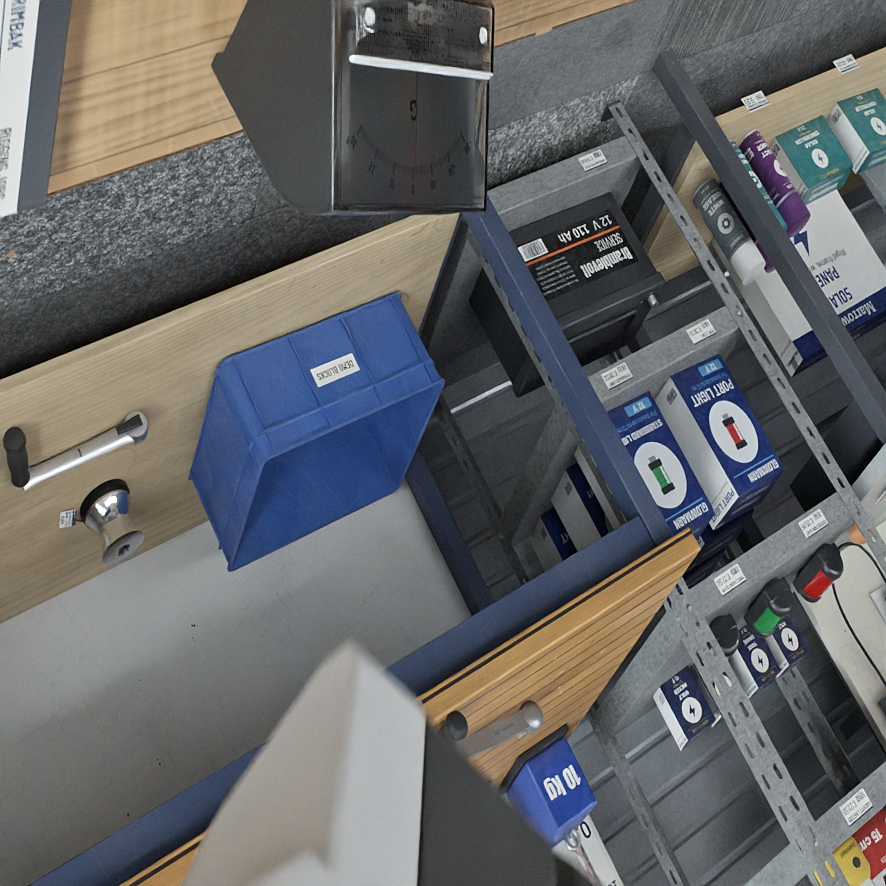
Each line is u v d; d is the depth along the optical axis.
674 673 2.622
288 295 2.236
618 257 2.820
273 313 2.247
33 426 2.052
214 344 2.202
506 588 3.045
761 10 3.040
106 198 2.129
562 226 2.806
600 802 2.879
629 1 0.797
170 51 0.591
